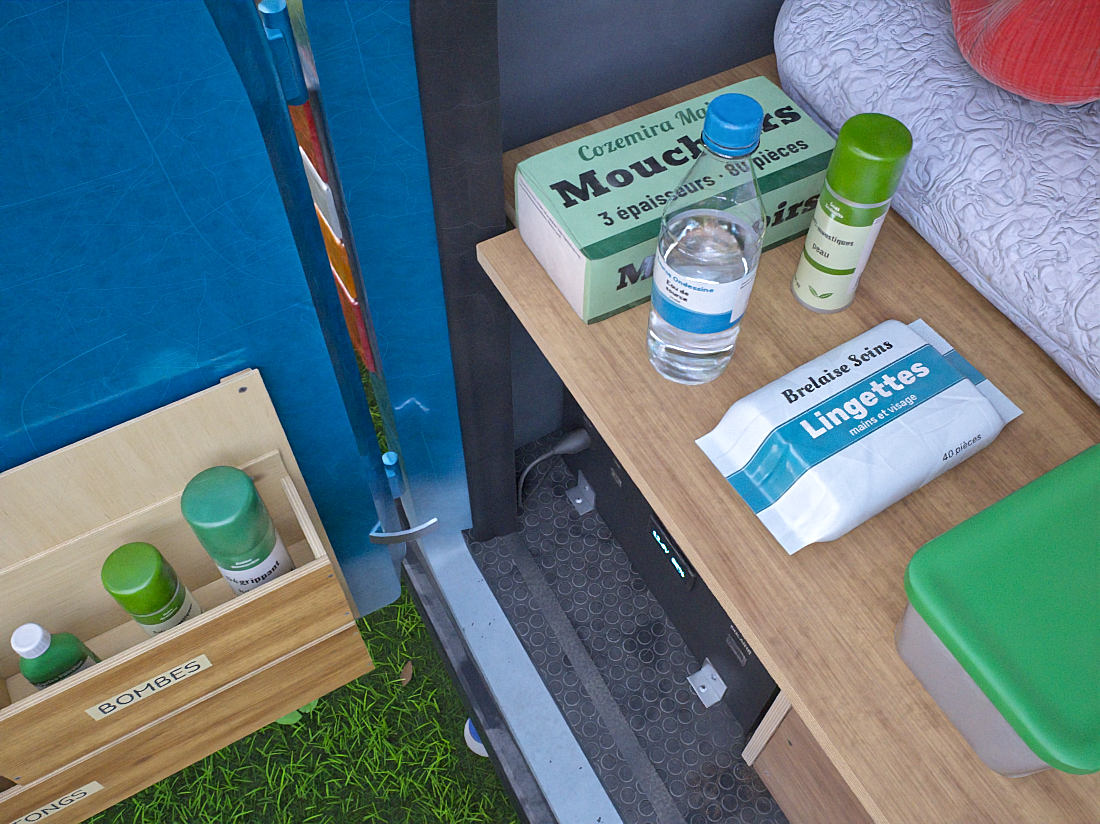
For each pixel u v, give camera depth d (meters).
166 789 1.460
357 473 0.909
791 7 0.762
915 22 0.702
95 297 0.610
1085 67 0.595
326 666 0.989
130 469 0.723
